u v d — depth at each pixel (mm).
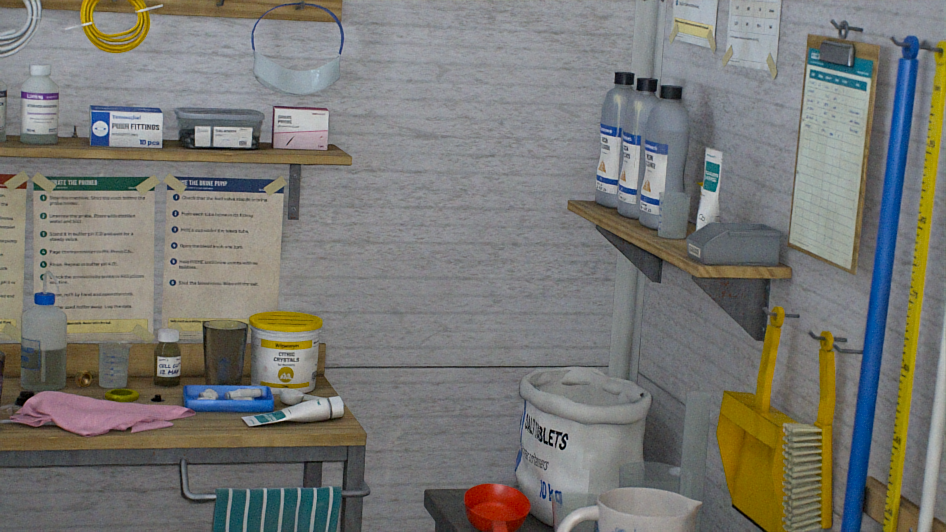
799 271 2898
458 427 3560
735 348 3135
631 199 3307
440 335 3515
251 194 3369
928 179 2442
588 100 3502
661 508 2870
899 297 2588
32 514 3380
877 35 2658
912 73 2497
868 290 2677
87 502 3402
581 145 3516
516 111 3470
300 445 3066
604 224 3299
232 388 3257
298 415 3112
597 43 3485
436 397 3537
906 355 2489
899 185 2524
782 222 2960
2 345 3296
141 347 3361
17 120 3241
